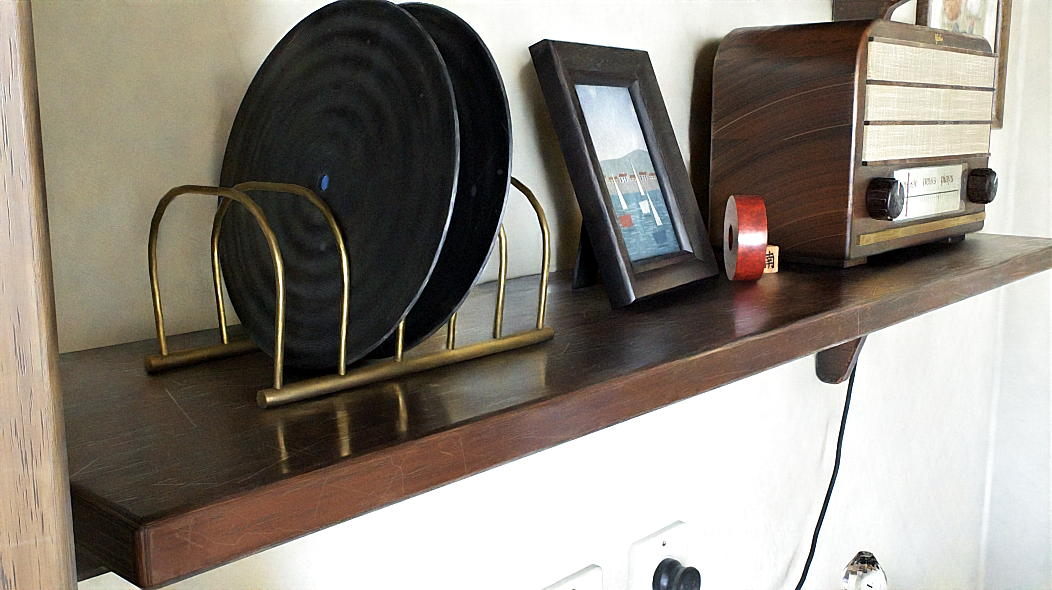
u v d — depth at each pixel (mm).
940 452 1494
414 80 445
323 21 491
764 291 699
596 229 628
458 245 462
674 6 878
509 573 800
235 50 572
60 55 502
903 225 853
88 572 395
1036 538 1631
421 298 474
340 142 474
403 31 453
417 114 441
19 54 174
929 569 1515
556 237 796
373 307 447
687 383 511
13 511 183
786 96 798
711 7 921
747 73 817
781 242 816
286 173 498
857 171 776
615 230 628
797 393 1132
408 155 443
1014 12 1518
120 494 321
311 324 474
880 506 1347
